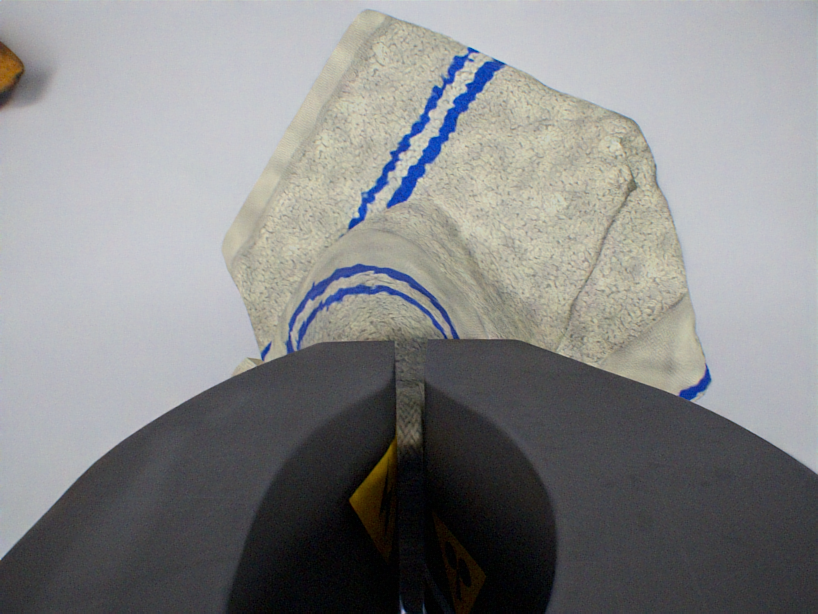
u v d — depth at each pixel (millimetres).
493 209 235
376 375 85
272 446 62
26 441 287
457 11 268
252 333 281
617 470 57
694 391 256
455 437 77
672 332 253
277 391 78
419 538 106
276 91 272
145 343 282
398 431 108
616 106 270
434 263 189
